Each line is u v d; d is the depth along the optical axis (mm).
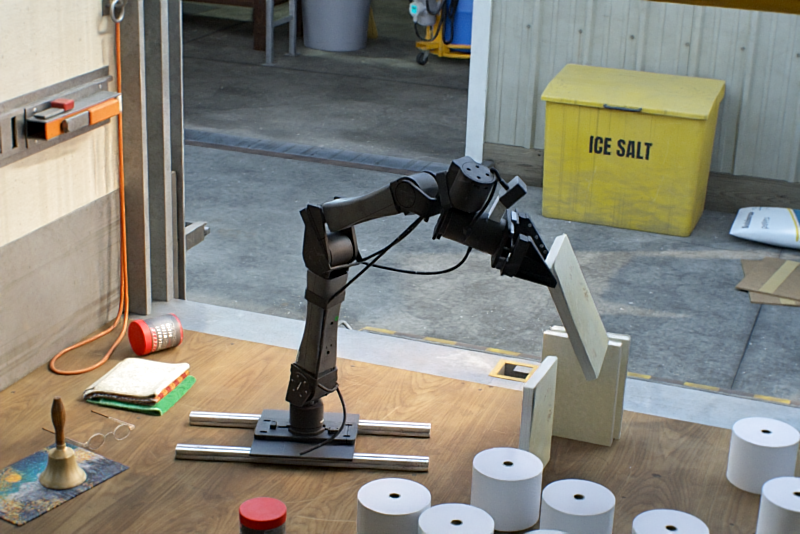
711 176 6055
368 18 9094
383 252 2440
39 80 2825
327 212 2460
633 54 6027
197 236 3513
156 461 2611
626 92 5712
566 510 2302
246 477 2567
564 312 2320
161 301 3357
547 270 2281
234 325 3236
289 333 3204
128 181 3172
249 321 3262
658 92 5711
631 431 2803
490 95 6303
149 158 3247
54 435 2692
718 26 5866
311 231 2485
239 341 3150
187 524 2405
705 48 5916
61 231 2979
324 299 2513
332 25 8924
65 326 3051
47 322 2981
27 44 2768
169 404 2817
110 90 3083
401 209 2350
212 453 2617
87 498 2474
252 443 2636
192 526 2399
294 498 2502
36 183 2870
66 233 2998
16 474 2538
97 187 3093
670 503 2537
